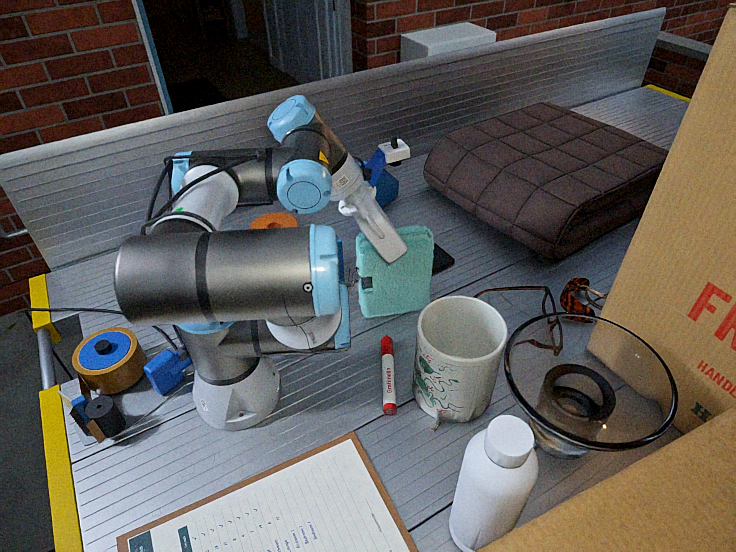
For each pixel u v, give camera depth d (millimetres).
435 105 1227
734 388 575
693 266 575
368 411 709
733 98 477
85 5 1624
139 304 367
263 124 1019
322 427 692
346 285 635
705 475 395
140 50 1787
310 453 658
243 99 972
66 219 921
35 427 1681
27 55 1619
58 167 861
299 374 762
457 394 647
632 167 998
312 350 596
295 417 705
